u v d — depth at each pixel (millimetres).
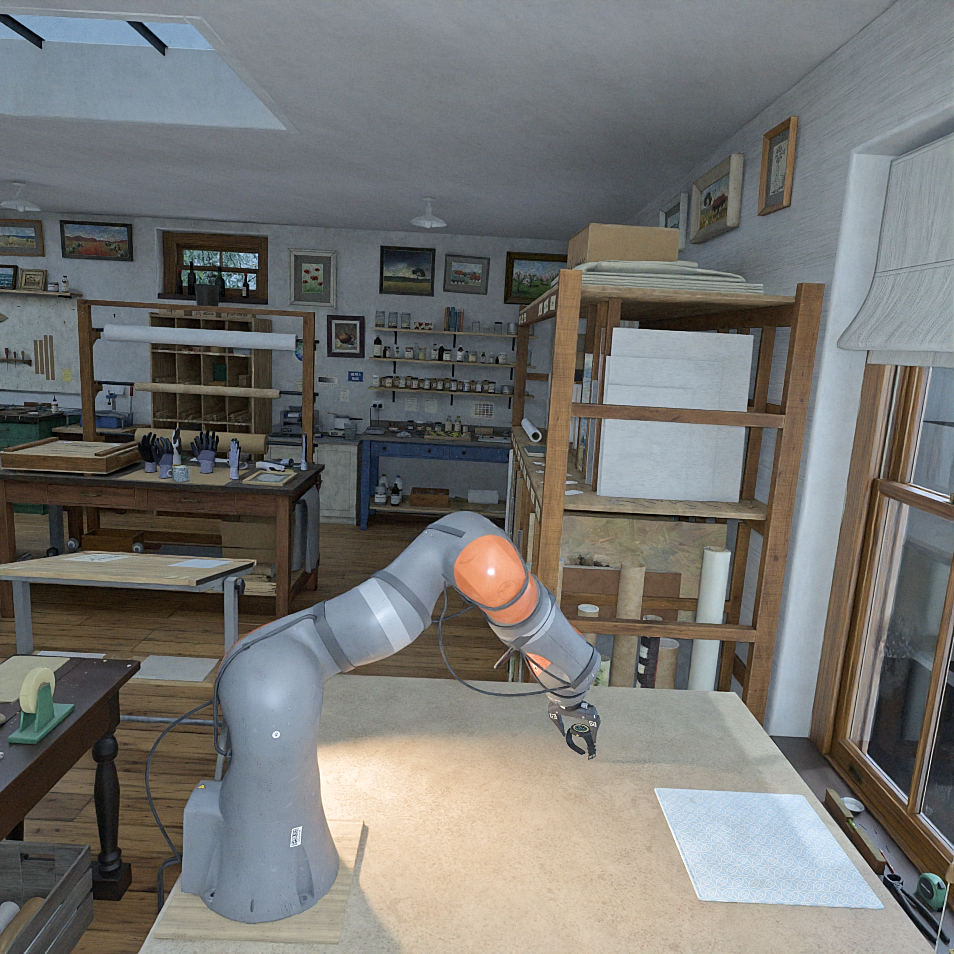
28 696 1777
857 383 2278
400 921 1201
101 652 3875
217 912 1182
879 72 2032
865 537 2248
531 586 1294
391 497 6629
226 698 1145
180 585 2375
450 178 4433
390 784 1567
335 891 1247
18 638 2620
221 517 6679
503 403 7031
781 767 1715
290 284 6810
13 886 2115
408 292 6826
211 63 3496
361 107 3144
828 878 1353
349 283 6837
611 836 1439
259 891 1174
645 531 2904
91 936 2087
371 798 1516
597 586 2886
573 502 2450
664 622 2476
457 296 6849
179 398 6488
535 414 7047
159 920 1176
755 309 2680
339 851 1344
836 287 2226
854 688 2293
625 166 3902
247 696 1118
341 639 1226
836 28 2151
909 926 1251
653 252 2816
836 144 2261
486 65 2586
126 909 2190
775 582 2418
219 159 4264
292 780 1169
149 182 5084
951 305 1715
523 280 6786
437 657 4041
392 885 1279
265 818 1174
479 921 1210
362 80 2807
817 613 2419
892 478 2213
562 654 1452
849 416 2297
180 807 2665
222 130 3633
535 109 3044
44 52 3494
